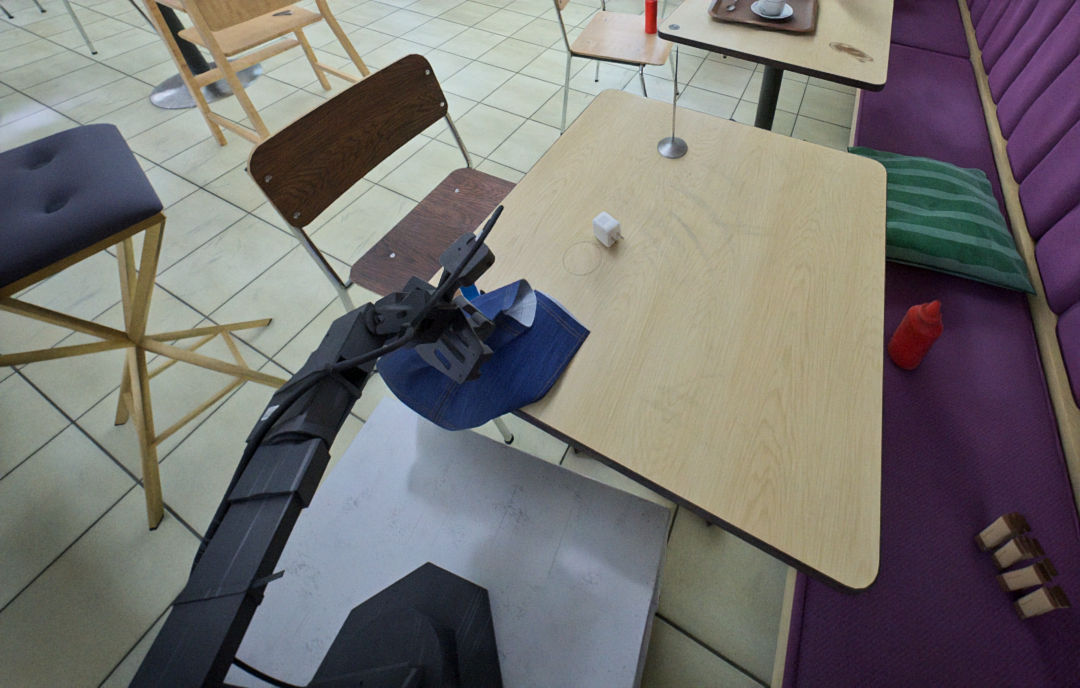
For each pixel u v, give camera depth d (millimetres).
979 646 631
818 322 713
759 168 981
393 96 1115
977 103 1695
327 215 1728
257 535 310
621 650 531
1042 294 1065
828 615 657
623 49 1926
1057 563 708
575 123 1082
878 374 654
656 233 837
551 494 642
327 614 545
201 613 277
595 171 958
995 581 686
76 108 2178
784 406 618
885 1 1705
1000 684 606
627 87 2469
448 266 531
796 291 754
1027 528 658
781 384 639
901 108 1643
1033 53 1505
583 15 3142
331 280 1014
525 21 3044
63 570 966
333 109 990
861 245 831
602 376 640
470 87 2423
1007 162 1424
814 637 642
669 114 1121
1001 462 809
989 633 641
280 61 2563
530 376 616
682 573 996
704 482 549
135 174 851
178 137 2042
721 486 547
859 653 625
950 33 2119
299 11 1888
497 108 2287
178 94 2260
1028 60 1522
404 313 488
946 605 660
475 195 1264
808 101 2419
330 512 619
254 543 306
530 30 2947
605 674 517
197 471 1106
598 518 624
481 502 633
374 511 621
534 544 601
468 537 604
